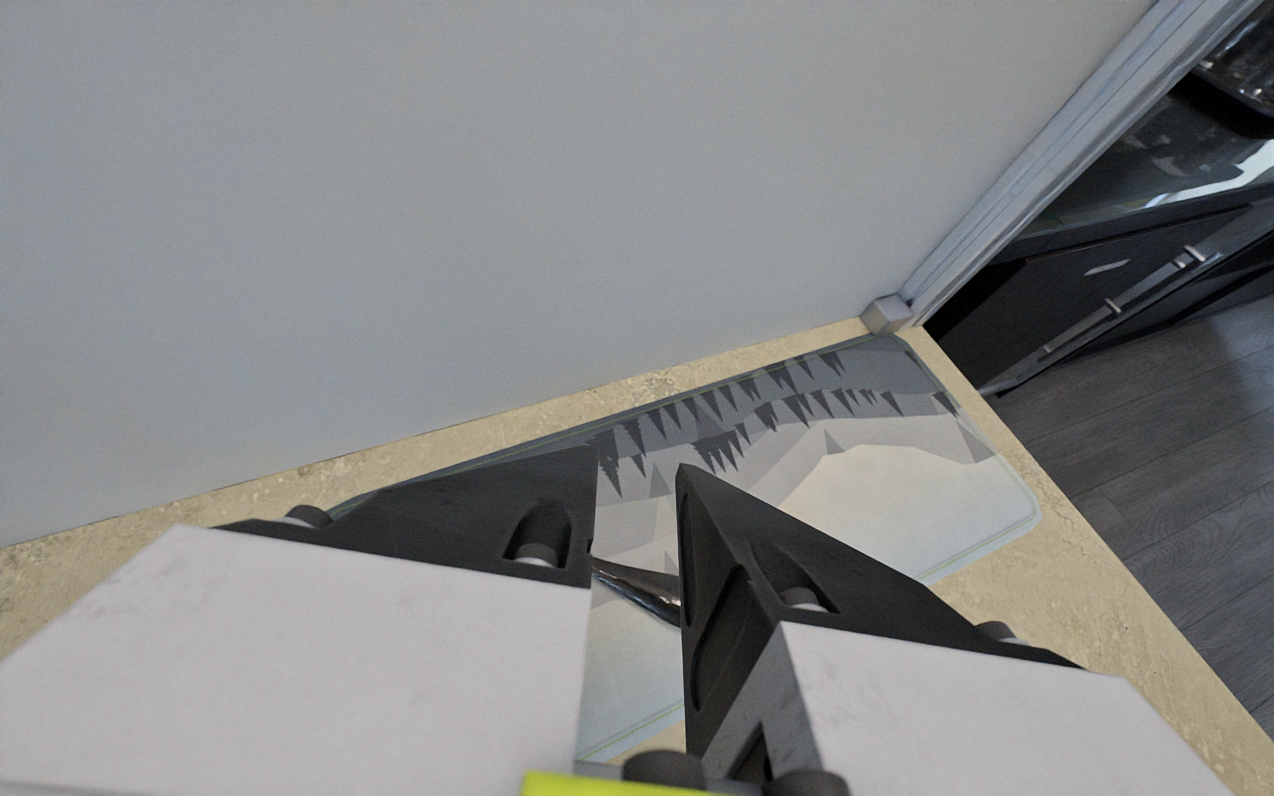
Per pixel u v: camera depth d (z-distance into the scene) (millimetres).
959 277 383
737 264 305
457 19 142
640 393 379
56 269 160
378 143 164
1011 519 352
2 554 275
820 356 416
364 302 220
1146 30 247
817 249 324
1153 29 244
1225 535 1356
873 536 334
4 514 253
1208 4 226
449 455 335
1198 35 232
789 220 285
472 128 171
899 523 341
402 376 277
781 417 378
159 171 147
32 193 140
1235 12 230
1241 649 1190
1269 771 286
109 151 139
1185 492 1419
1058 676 50
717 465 350
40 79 121
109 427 228
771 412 380
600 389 377
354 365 254
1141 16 247
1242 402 1640
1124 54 256
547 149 189
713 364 402
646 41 167
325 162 163
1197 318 1567
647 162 212
